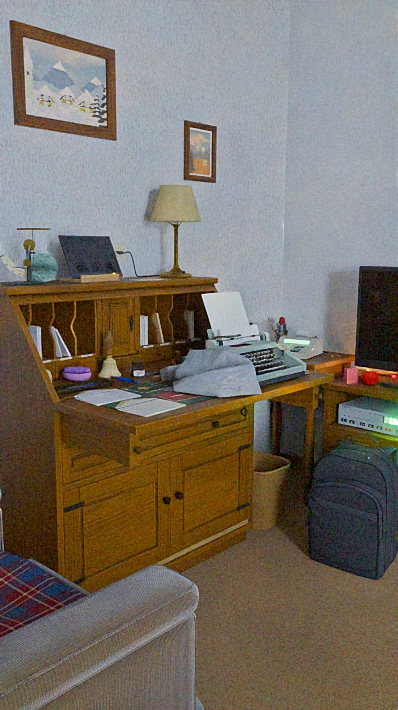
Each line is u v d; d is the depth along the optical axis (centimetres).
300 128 328.4
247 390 198.4
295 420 351.9
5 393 207.1
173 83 273.7
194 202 258.3
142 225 270.4
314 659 193.1
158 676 107.7
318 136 321.9
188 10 275.1
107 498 209.2
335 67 311.3
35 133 229.2
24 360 196.9
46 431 193.1
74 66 236.9
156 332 253.2
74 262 225.7
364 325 288.3
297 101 327.8
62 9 231.5
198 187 292.0
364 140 305.3
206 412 183.7
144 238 272.0
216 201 301.7
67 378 214.8
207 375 199.5
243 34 301.7
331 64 312.6
